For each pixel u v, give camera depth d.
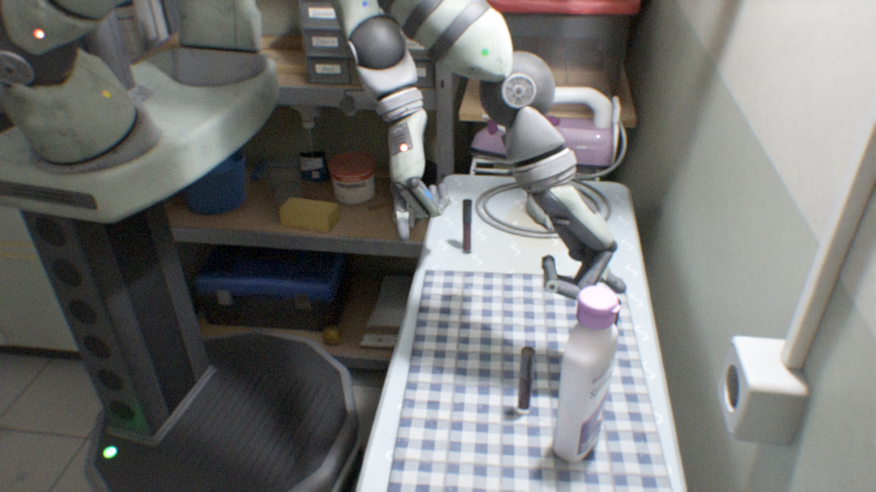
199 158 1.067
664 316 1.081
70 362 2.152
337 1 0.883
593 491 0.695
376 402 1.978
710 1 0.922
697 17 0.990
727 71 0.820
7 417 1.966
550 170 0.673
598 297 0.631
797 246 0.577
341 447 1.525
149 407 1.503
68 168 0.942
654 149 1.260
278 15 1.838
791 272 0.587
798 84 0.598
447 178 1.270
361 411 1.950
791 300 0.583
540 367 0.845
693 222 0.936
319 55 1.473
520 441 0.750
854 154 0.458
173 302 1.530
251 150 2.091
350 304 2.139
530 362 0.736
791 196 0.598
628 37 1.711
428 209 0.938
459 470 0.721
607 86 1.411
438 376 0.836
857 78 0.490
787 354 0.549
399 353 0.876
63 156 0.929
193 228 1.769
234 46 1.216
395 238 1.704
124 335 1.388
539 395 0.806
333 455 1.504
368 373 2.078
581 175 1.292
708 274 0.844
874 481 0.433
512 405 0.795
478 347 0.878
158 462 1.497
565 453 0.717
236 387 1.680
